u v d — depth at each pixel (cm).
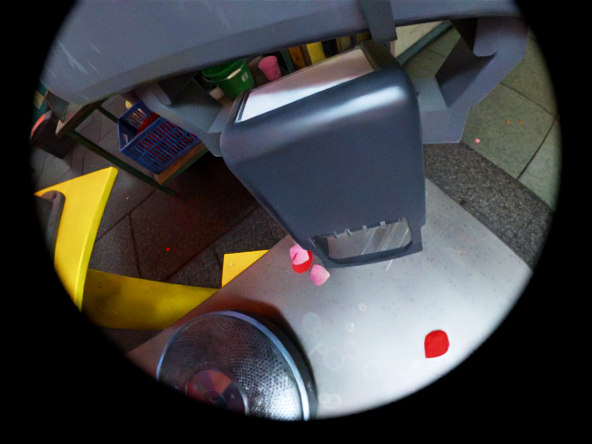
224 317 15.5
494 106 107.3
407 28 125.1
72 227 26.1
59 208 28.5
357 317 15.5
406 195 8.6
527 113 99.0
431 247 16.3
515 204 82.7
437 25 139.1
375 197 8.7
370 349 14.2
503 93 109.0
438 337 13.0
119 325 35.0
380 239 17.8
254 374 12.6
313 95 6.9
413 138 6.8
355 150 7.1
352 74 7.2
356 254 17.8
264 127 7.1
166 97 8.1
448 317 13.6
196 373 13.3
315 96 6.9
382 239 17.8
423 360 12.7
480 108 109.5
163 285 47.6
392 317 14.8
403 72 6.2
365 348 14.3
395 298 15.4
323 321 16.1
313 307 16.8
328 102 6.6
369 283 16.5
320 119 6.6
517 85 108.2
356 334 14.9
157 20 5.1
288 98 7.9
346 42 139.4
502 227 80.7
